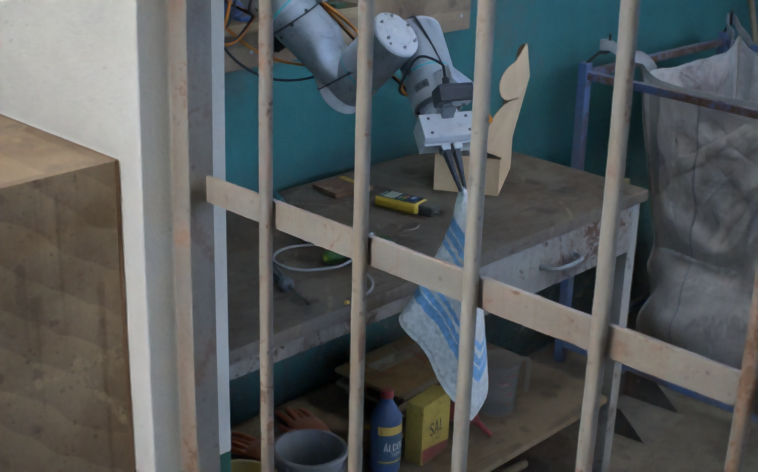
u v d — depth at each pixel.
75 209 1.071
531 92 3.715
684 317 3.798
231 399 3.115
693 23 4.340
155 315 1.132
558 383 3.355
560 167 3.253
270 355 1.084
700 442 3.564
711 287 3.746
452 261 2.224
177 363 1.168
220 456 1.246
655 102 3.709
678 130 3.679
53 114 1.161
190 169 1.085
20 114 1.208
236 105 2.868
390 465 2.869
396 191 3.023
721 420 3.693
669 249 3.864
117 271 1.124
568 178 3.163
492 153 2.954
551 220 2.852
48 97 1.160
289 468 2.620
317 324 2.306
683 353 0.779
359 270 0.968
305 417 3.105
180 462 1.205
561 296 3.981
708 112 3.592
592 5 3.836
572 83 3.865
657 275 3.944
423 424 2.890
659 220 3.856
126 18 1.037
